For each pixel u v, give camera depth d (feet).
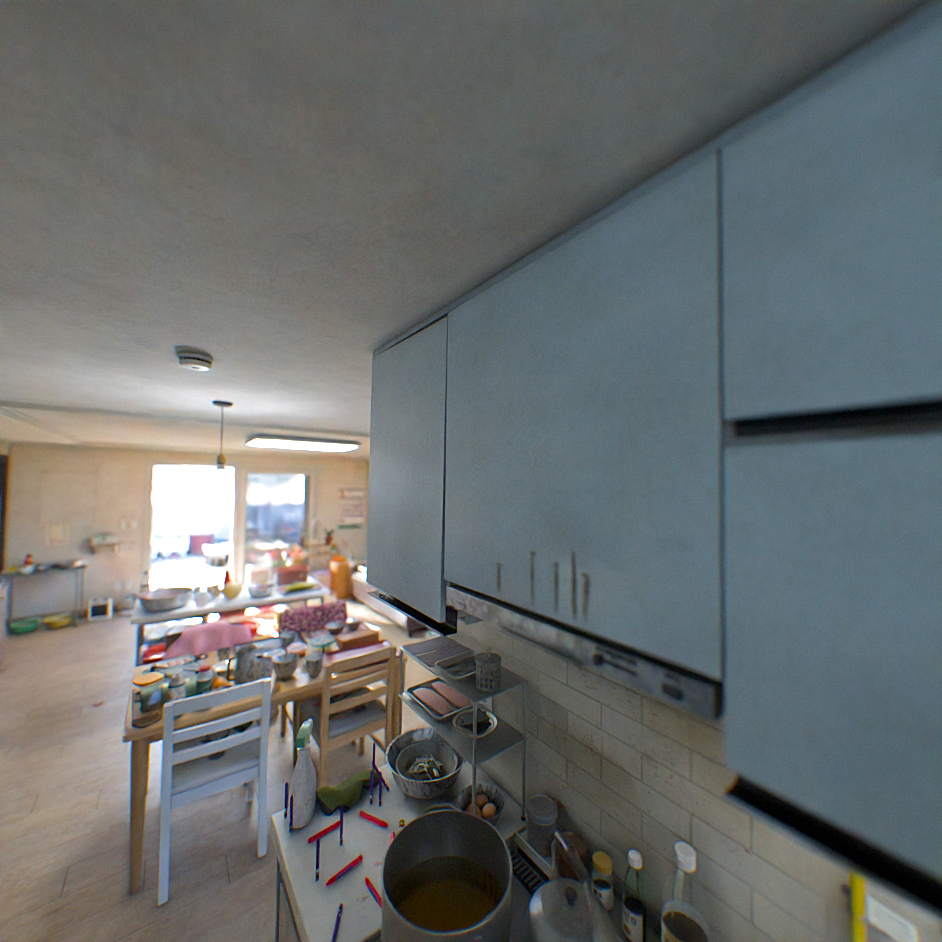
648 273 1.892
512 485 2.602
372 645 8.872
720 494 1.621
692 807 2.692
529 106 1.563
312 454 21.152
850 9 1.227
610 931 2.463
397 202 2.110
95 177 1.956
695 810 2.676
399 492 3.876
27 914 5.485
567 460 2.247
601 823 3.241
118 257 2.664
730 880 2.499
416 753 4.491
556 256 2.356
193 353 4.647
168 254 2.622
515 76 1.448
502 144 1.740
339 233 2.380
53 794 7.588
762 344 1.516
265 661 7.095
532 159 1.819
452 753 4.408
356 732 7.482
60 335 4.133
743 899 2.441
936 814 1.141
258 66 1.423
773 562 1.469
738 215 1.594
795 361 1.434
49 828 6.847
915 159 1.211
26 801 7.412
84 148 1.784
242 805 7.405
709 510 1.649
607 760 3.215
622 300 1.999
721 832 2.548
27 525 16.564
